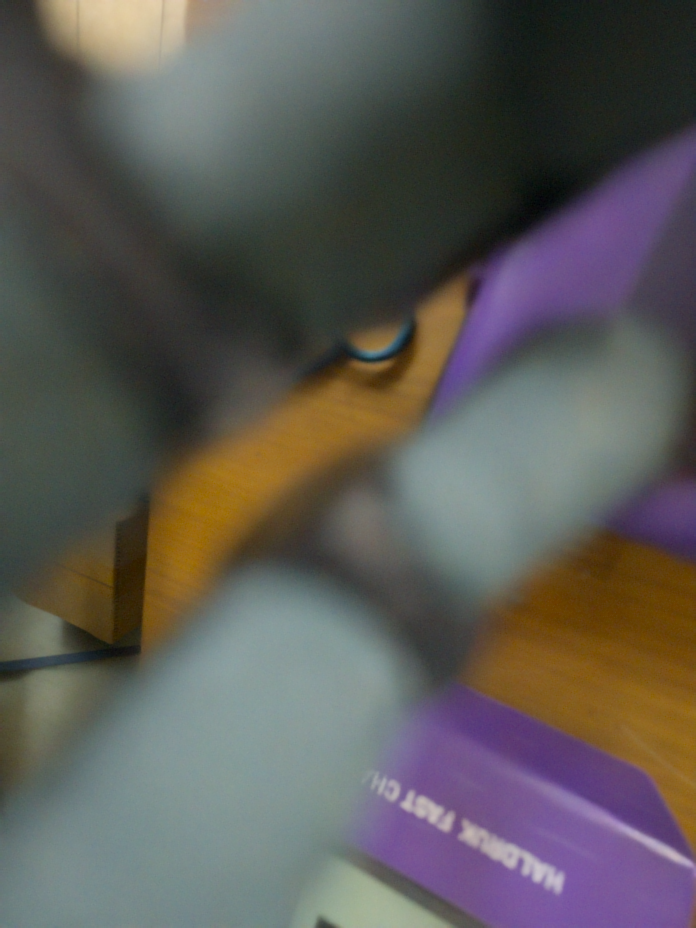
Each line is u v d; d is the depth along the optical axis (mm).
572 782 95
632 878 86
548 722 120
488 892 88
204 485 138
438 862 90
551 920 85
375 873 90
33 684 447
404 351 105
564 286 53
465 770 95
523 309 55
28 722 405
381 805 95
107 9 934
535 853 89
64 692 447
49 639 515
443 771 95
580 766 101
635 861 87
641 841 88
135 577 432
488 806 92
